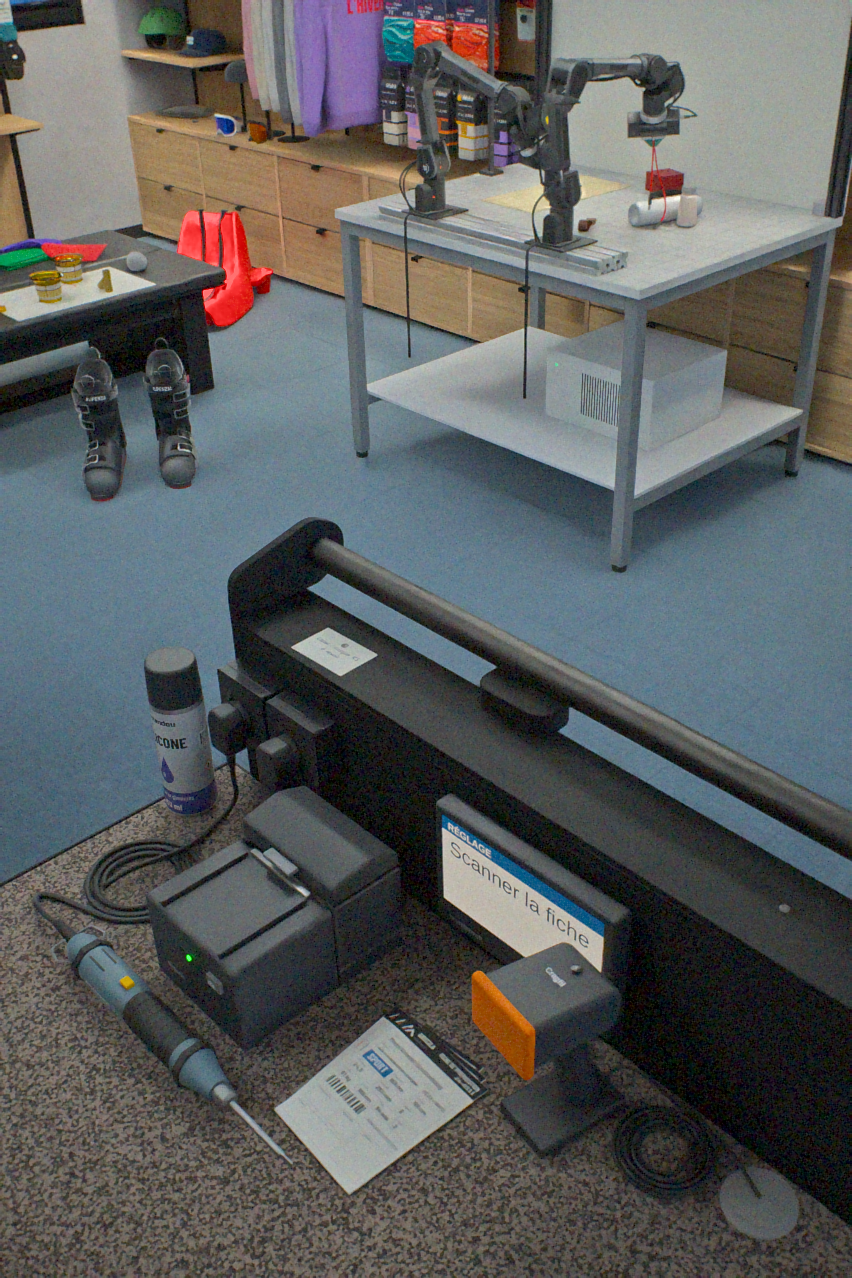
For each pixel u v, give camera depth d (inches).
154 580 141.99
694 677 123.41
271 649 51.21
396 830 49.37
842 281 151.15
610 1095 41.72
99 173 251.41
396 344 204.85
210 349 204.97
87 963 45.97
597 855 40.44
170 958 45.85
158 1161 40.59
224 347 205.60
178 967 45.59
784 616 132.41
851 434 158.49
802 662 125.14
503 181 161.62
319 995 45.69
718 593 136.66
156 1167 40.41
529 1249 37.78
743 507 153.54
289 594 54.01
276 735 50.82
